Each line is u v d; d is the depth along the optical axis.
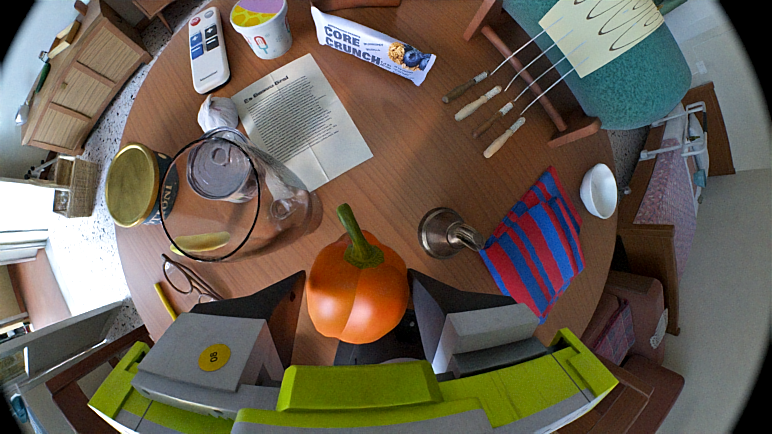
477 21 0.220
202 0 0.828
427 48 0.254
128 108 0.817
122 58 0.634
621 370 0.348
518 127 0.262
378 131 0.252
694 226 0.786
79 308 0.796
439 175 0.262
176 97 0.219
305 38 0.236
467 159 0.265
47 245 0.722
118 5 0.484
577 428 0.334
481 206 0.269
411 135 0.256
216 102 0.192
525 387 0.053
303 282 0.123
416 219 0.261
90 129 0.726
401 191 0.258
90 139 0.777
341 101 0.246
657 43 0.084
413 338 0.236
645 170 0.869
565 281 0.277
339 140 0.247
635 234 0.745
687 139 0.766
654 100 0.118
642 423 0.421
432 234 0.238
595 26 0.121
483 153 0.267
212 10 0.200
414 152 0.257
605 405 0.657
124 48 0.600
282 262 0.246
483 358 0.065
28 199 0.434
